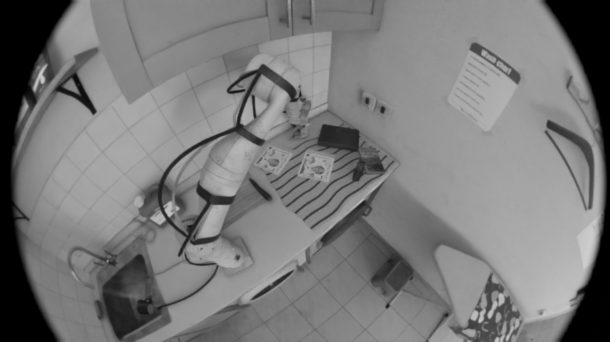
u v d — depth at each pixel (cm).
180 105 54.3
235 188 35.0
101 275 46.5
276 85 28.7
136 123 44.3
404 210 109.4
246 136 30.5
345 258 149.1
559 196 18.8
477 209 61.4
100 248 50.8
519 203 39.4
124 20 10.5
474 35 27.6
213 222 34.9
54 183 18.6
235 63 58.1
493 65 28.6
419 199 93.4
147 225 69.0
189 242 33.6
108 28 8.7
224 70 57.3
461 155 58.9
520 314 32.8
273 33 35.2
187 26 21.9
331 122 109.1
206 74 53.4
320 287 135.3
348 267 144.5
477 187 57.7
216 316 69.7
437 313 111.5
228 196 34.5
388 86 71.2
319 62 84.4
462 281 57.3
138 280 66.7
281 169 87.6
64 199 25.2
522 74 20.2
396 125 80.9
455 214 74.8
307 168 88.2
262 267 62.7
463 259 63.3
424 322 108.9
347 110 102.8
